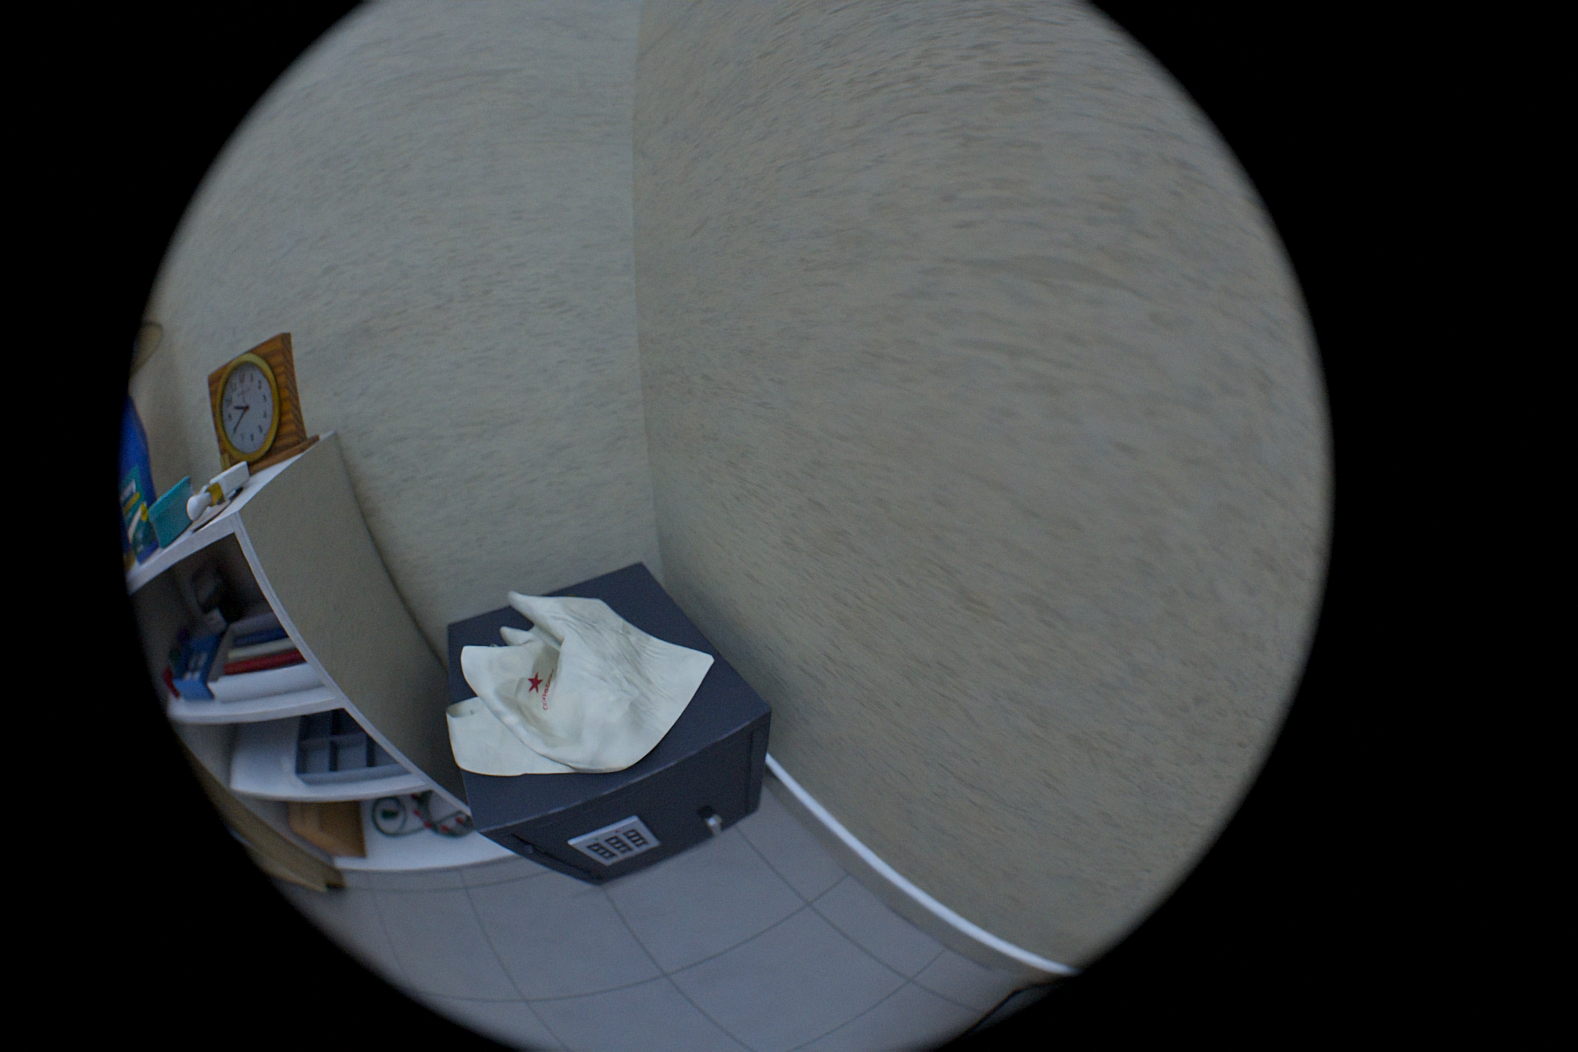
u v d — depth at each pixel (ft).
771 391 1.161
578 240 1.551
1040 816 0.513
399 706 1.001
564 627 1.361
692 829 1.509
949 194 0.513
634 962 0.794
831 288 0.853
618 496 2.196
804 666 1.391
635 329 1.907
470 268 1.311
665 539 2.333
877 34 0.375
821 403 1.001
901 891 1.012
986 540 0.683
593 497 2.106
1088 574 0.484
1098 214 0.289
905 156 0.543
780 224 0.910
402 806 1.293
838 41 0.459
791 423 1.124
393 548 1.483
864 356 0.840
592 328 1.776
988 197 0.452
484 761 0.914
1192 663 0.244
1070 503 0.507
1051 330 0.462
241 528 0.381
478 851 1.236
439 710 1.395
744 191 0.971
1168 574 0.326
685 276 1.387
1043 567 0.573
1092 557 0.475
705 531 1.817
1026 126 0.301
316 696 0.601
